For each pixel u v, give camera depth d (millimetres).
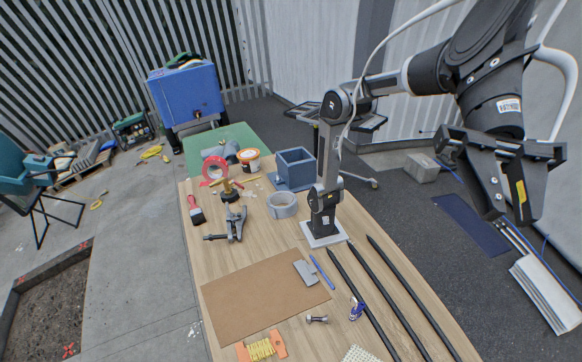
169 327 1642
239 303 663
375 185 2239
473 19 178
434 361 559
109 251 2083
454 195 2227
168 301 1749
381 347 585
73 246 2200
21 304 2023
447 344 562
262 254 748
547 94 1431
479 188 201
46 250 2244
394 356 556
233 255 754
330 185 599
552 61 168
